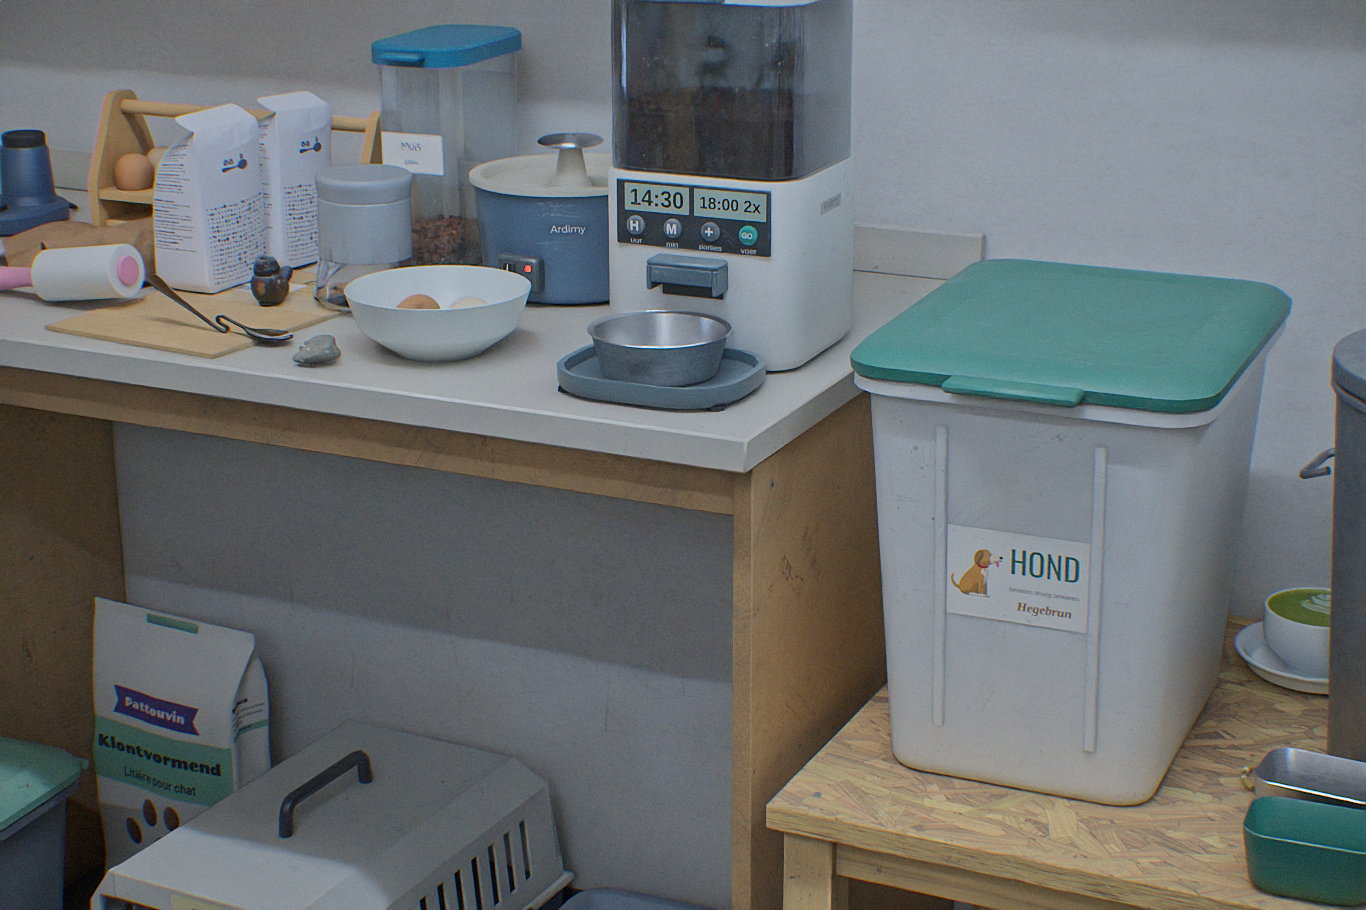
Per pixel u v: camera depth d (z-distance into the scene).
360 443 2.128
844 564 2.152
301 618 2.921
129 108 2.643
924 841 1.917
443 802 2.584
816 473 2.057
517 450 2.056
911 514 1.947
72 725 2.970
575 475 2.037
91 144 2.857
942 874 1.947
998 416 1.885
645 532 2.666
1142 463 1.847
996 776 2.000
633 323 2.061
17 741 2.678
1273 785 1.885
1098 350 1.906
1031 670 1.951
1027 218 2.364
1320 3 2.181
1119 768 1.949
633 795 2.776
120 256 2.265
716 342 1.979
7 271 2.334
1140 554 1.875
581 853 2.834
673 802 2.754
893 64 2.380
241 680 2.823
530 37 2.552
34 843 2.606
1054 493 1.887
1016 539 1.915
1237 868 1.863
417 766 2.672
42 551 2.874
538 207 2.261
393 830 2.520
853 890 2.296
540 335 2.198
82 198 2.817
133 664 2.861
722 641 2.662
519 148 2.597
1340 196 2.222
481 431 1.994
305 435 2.153
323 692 2.940
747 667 1.980
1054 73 2.310
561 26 2.532
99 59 2.815
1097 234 2.337
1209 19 2.229
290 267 2.319
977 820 1.945
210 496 2.930
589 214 2.262
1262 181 2.251
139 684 2.853
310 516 2.870
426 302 2.140
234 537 2.932
